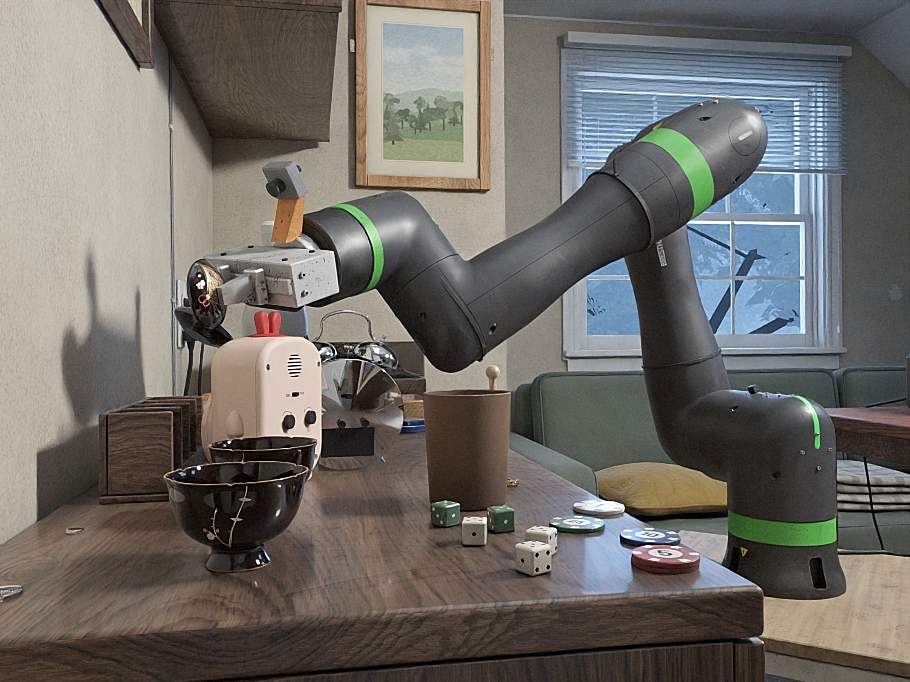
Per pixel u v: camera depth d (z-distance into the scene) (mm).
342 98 1930
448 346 901
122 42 985
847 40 3224
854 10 2997
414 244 911
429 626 400
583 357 3015
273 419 703
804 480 1029
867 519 2234
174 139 1353
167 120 1289
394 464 860
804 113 3288
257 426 691
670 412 1224
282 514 466
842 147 3155
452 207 1977
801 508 1029
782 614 967
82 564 489
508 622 407
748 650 433
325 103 1589
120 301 956
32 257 656
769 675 2229
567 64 2970
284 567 476
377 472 809
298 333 998
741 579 445
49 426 695
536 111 2999
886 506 2291
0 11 598
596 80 3132
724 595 429
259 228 1896
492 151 1995
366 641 395
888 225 3255
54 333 710
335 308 1926
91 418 826
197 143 1632
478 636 405
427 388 1965
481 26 1970
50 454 697
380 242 876
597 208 961
